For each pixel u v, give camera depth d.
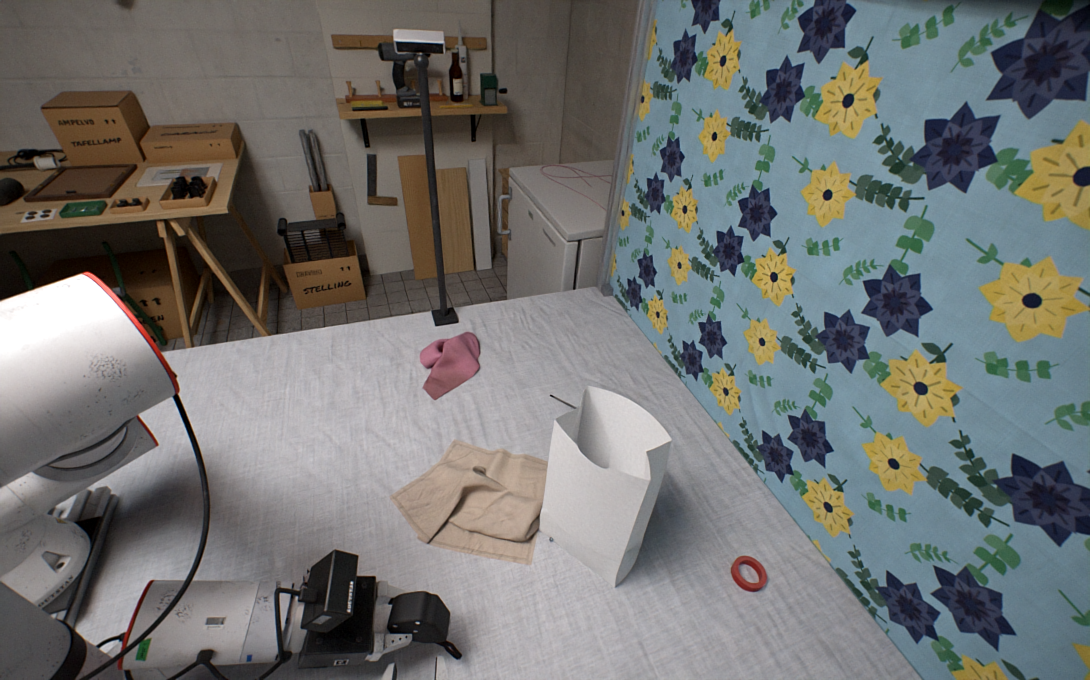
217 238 2.336
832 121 0.663
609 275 1.383
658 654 0.682
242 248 2.407
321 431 0.949
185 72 1.923
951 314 0.564
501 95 2.430
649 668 0.668
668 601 0.740
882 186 0.614
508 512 0.803
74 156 1.768
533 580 0.751
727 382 0.973
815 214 0.714
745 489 0.908
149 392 0.375
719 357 0.983
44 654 0.416
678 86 0.960
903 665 0.692
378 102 2.070
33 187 1.629
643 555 0.794
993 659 0.585
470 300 2.567
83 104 1.705
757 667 0.678
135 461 0.870
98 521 0.733
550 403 1.048
